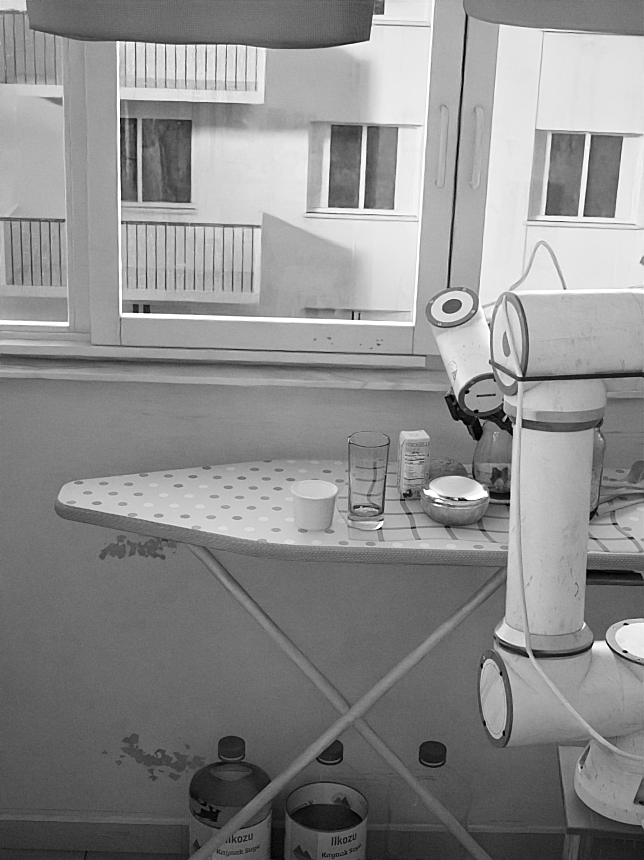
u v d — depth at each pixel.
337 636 2.577
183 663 2.594
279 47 1.730
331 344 2.375
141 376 2.341
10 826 2.711
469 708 2.635
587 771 1.699
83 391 2.402
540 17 1.920
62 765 2.672
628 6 1.914
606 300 1.521
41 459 2.446
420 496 2.228
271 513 2.155
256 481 2.273
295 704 2.628
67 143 2.286
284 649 2.312
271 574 2.530
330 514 2.103
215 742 2.657
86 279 2.363
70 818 2.705
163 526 2.102
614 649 1.633
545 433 1.531
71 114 2.264
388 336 2.371
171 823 2.711
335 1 1.706
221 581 2.267
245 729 2.647
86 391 2.402
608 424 2.433
